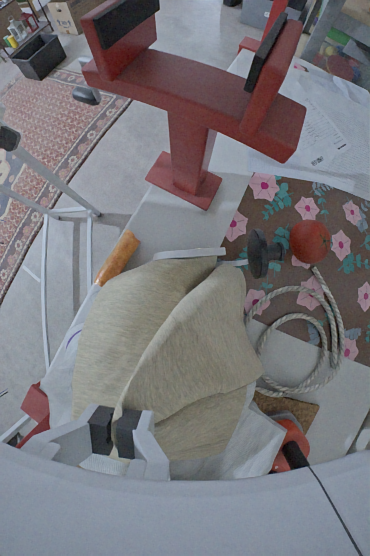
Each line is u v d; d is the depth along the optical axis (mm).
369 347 238
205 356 129
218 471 123
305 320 260
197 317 151
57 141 1251
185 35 1571
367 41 308
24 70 1376
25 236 1077
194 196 309
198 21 1656
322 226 247
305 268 282
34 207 869
